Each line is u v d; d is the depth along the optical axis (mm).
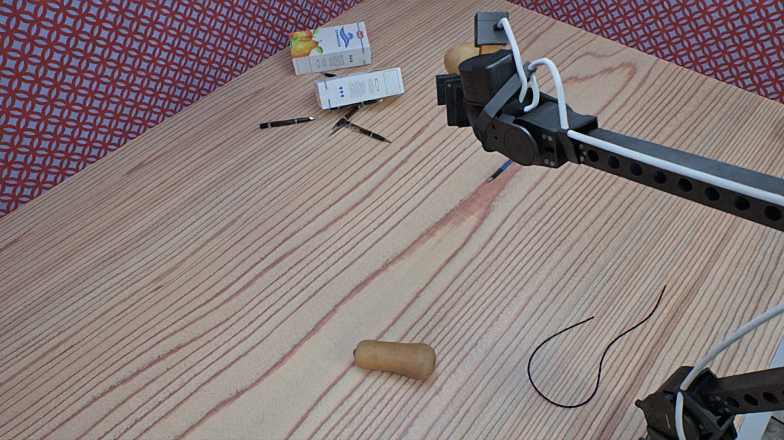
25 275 1115
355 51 1481
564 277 1091
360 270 1109
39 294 1087
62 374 982
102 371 984
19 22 1062
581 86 1464
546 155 702
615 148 601
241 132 1372
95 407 944
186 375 976
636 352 990
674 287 1073
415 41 1606
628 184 1243
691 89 1448
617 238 1149
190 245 1155
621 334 1009
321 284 1090
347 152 1322
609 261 1113
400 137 1352
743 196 542
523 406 932
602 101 1424
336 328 1029
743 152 1300
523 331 1019
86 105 1234
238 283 1095
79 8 1130
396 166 1290
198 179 1274
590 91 1450
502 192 1234
